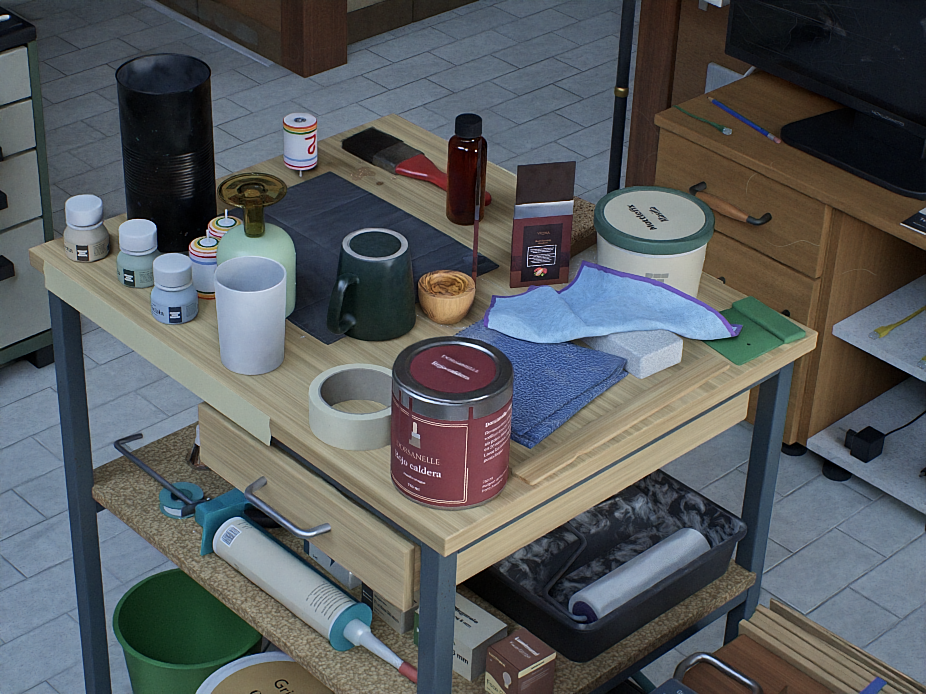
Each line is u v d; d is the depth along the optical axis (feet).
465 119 7.176
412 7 14.978
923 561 9.696
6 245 10.289
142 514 7.516
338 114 13.668
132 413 10.532
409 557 5.994
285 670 7.962
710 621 7.288
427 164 7.668
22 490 9.927
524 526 6.356
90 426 10.417
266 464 6.397
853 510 10.029
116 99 13.747
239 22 14.491
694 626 7.216
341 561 6.263
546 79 14.270
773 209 9.634
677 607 7.164
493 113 13.766
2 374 10.803
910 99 9.412
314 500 6.253
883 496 10.138
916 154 9.538
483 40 14.816
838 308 9.763
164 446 7.894
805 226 9.518
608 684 6.946
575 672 6.850
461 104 13.870
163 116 6.778
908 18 9.253
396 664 6.700
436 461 5.786
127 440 7.745
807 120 9.853
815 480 10.236
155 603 8.469
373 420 6.074
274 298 6.328
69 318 7.200
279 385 6.419
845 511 10.019
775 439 7.046
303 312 6.796
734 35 10.095
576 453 6.130
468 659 6.750
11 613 9.133
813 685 6.548
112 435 10.355
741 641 6.723
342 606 6.833
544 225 6.878
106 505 7.606
